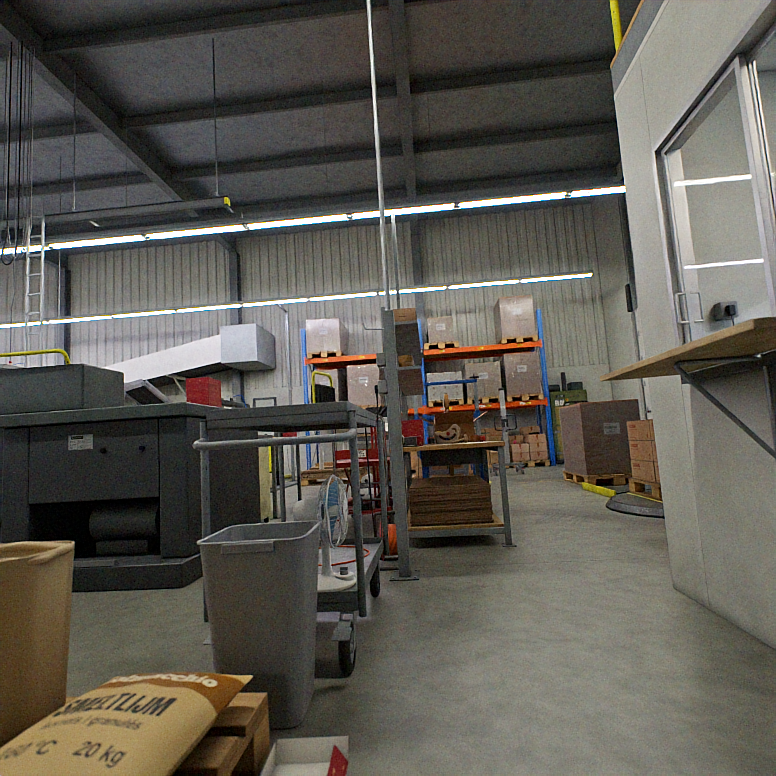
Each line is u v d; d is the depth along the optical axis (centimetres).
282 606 130.4
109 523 314.8
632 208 236.9
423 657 167.3
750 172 155.4
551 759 111.0
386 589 247.6
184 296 1364.5
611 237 1170.3
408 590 243.6
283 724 129.3
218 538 147.2
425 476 578.2
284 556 130.9
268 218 705.4
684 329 201.2
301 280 1335.3
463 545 338.1
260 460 488.6
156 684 102.1
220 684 106.8
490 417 1252.9
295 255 1347.2
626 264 1096.6
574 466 700.3
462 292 1292.6
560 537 344.4
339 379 1175.0
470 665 159.2
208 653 181.8
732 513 174.2
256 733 111.9
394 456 272.2
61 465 299.3
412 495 347.1
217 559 131.4
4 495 300.6
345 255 1331.5
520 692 140.6
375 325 1308.0
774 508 152.4
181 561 278.1
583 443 651.1
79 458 298.8
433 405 1228.6
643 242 227.9
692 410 195.8
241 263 1355.7
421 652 171.3
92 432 299.8
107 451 297.7
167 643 194.1
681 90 187.5
